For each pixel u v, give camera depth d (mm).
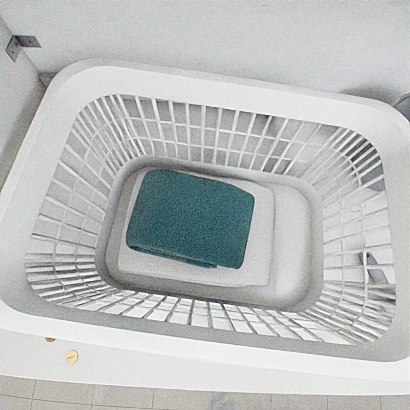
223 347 265
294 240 580
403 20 455
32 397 1169
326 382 493
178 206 461
